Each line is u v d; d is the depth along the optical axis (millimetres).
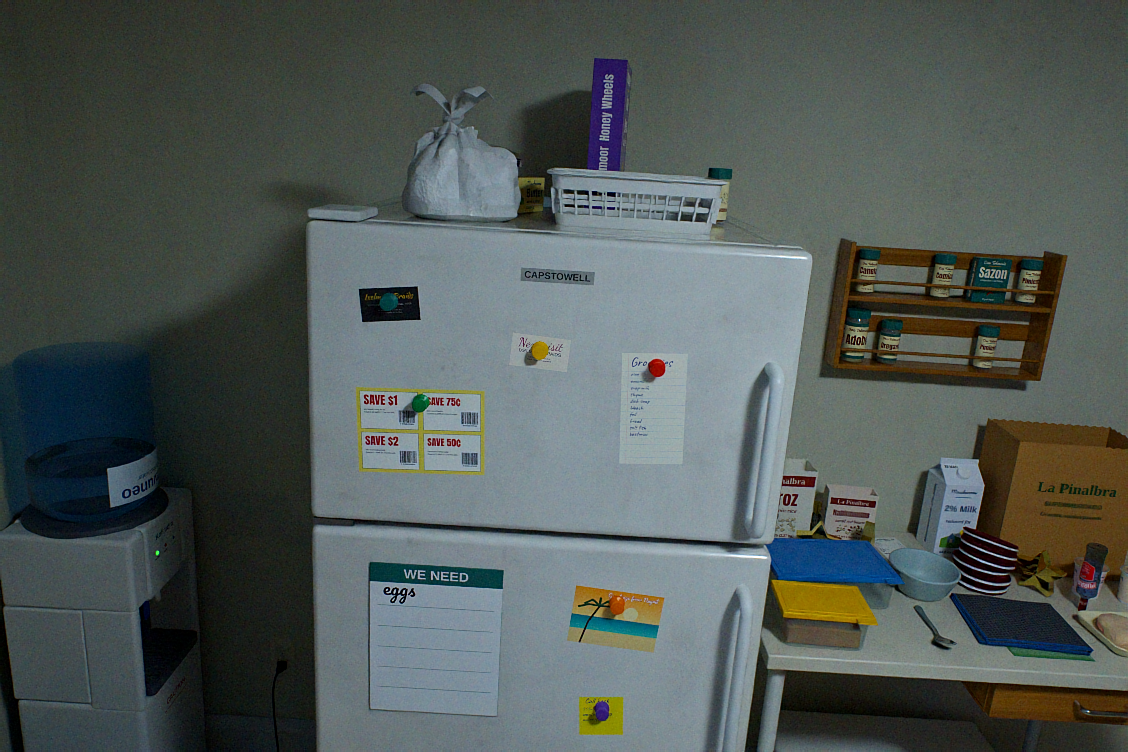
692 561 1354
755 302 1241
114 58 1892
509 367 1272
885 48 1869
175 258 2011
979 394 2079
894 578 1736
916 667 1578
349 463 1316
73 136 1939
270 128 1929
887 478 2140
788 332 1253
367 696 1428
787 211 1966
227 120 1925
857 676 2294
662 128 1920
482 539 1352
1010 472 1917
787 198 1958
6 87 1857
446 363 1271
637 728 1439
